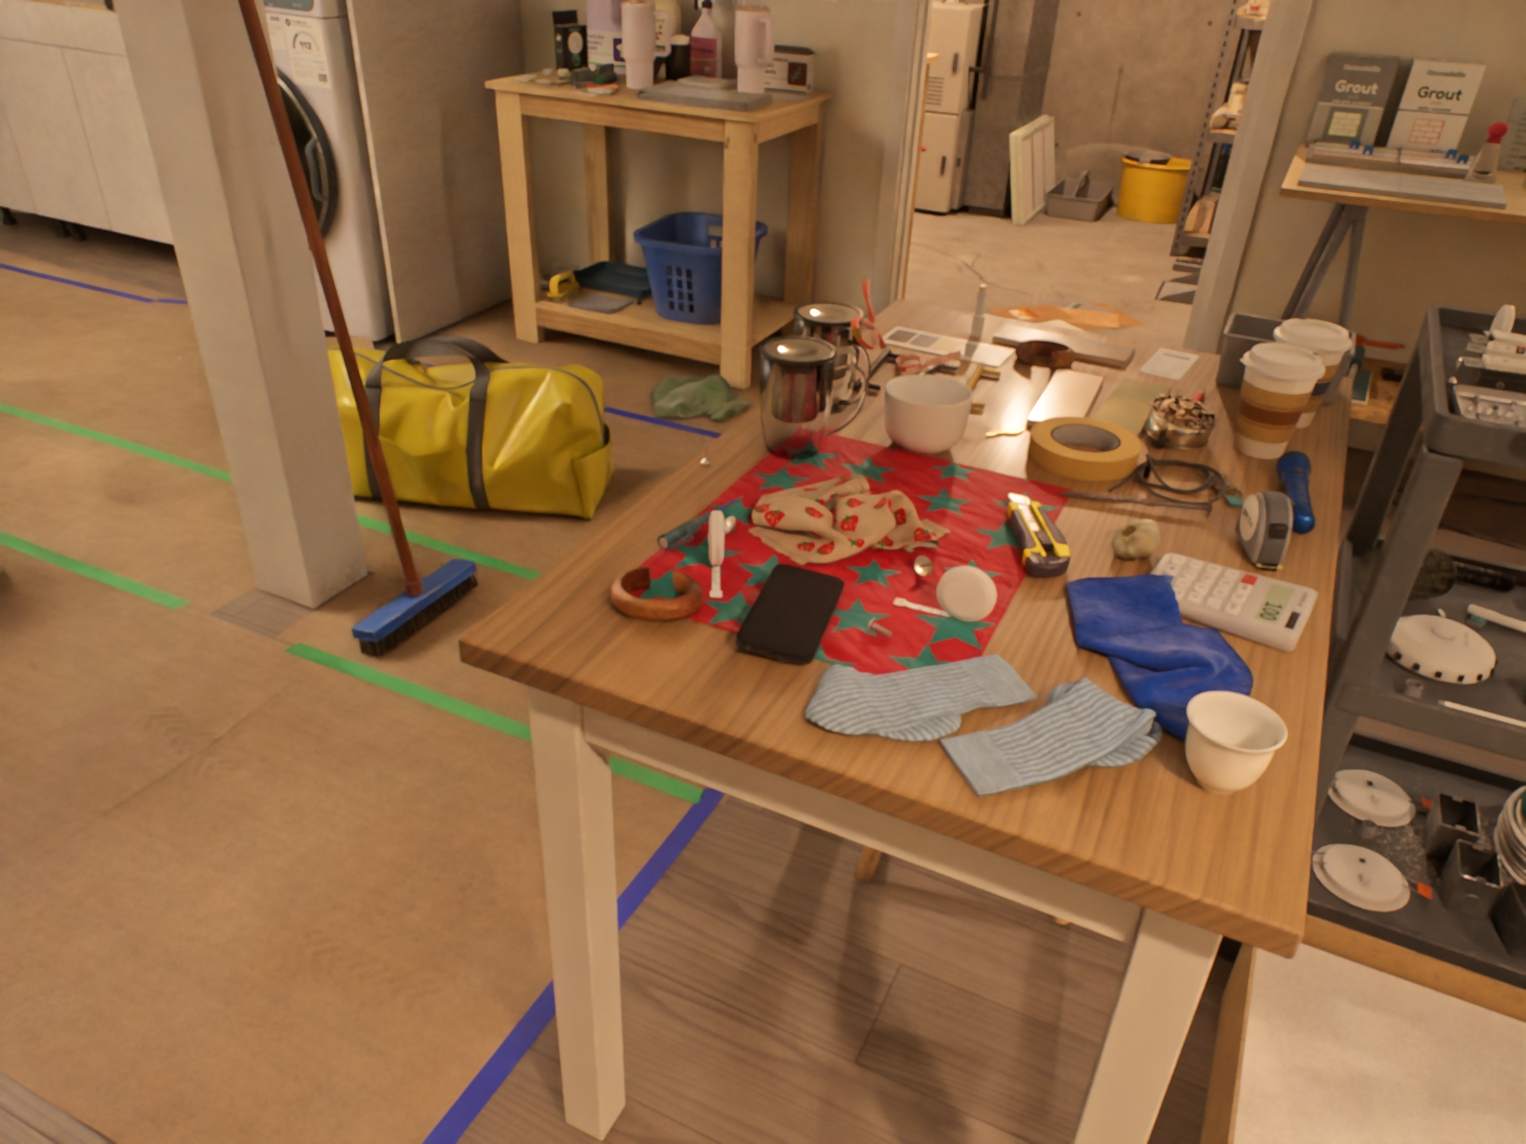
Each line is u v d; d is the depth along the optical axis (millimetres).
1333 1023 1377
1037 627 1030
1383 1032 1370
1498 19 2667
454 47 3538
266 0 3186
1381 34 2776
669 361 3637
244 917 1647
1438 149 2754
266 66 1821
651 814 1856
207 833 1787
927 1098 1439
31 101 4118
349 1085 1426
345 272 3551
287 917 1649
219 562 2483
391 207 3469
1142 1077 914
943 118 5195
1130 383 1541
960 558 1131
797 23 3385
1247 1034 1359
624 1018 1523
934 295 4347
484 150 3784
